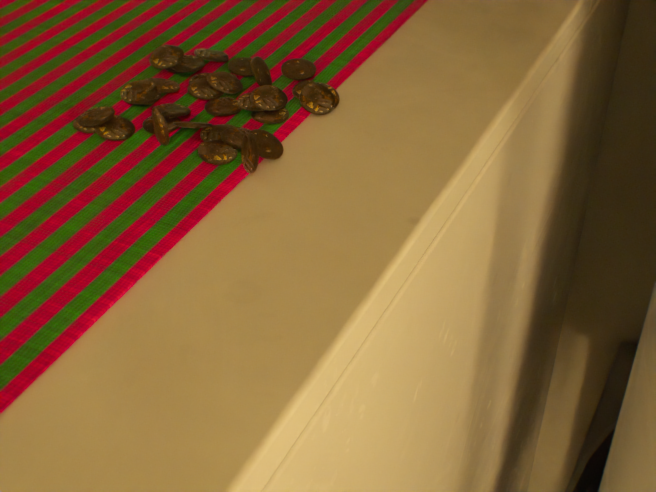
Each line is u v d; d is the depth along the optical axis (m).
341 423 0.390
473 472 0.738
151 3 0.586
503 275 0.625
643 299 1.079
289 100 0.499
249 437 0.322
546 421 1.231
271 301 0.377
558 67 0.601
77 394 0.335
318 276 0.390
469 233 0.504
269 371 0.347
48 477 0.307
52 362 0.346
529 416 0.967
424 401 0.516
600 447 0.911
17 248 0.395
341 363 0.368
